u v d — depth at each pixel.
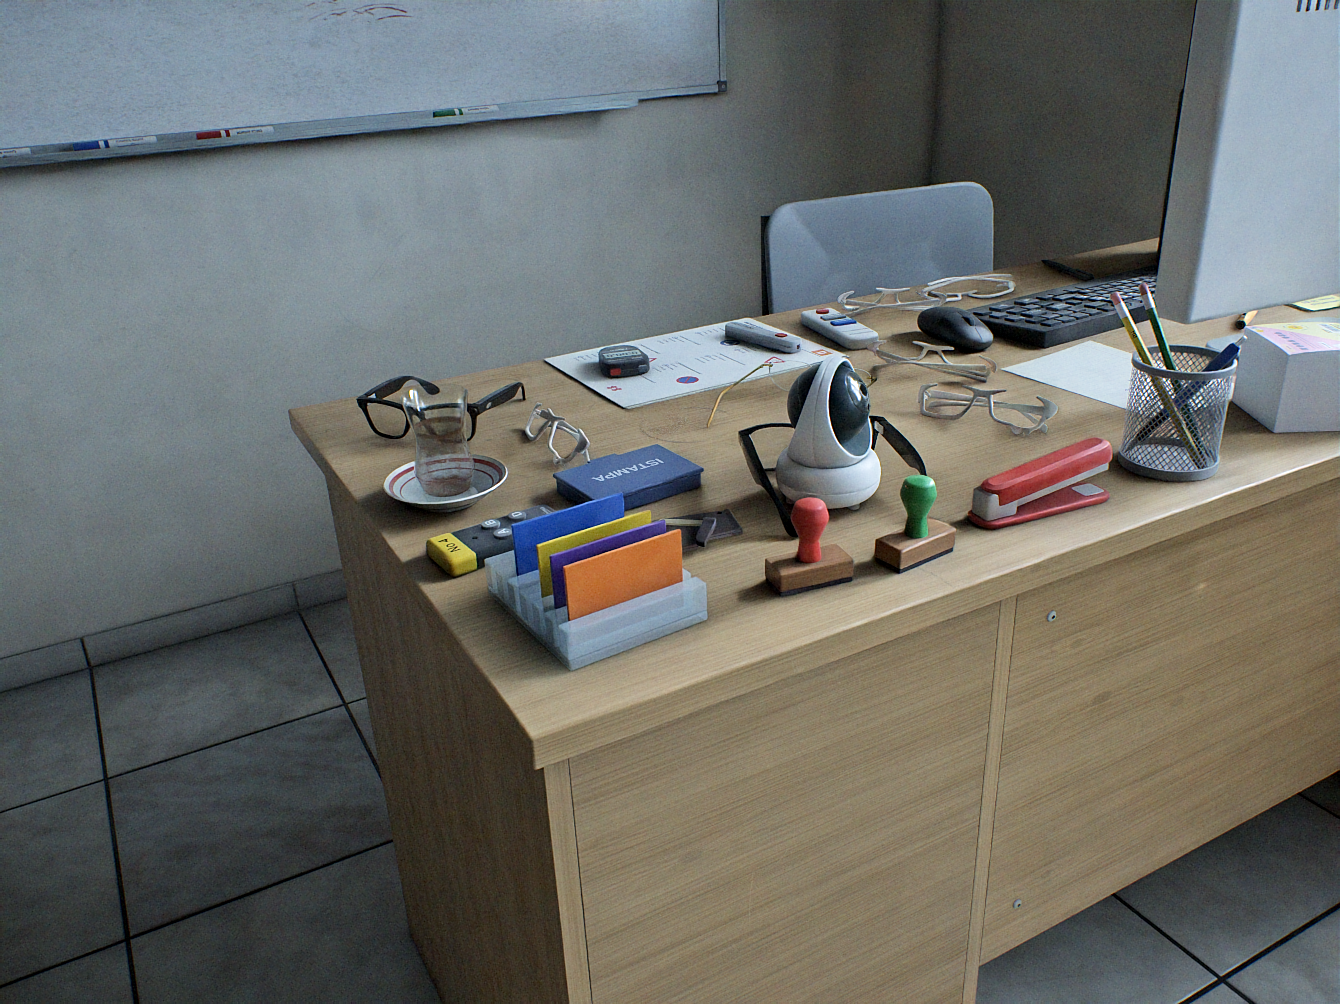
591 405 1.192
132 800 1.793
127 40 1.824
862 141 2.610
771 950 0.909
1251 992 1.366
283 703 2.025
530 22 2.128
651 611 0.764
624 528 0.776
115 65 1.828
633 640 0.756
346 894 1.583
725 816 0.826
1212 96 0.988
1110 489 0.942
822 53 2.476
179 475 2.122
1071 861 1.089
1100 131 2.279
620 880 0.796
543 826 0.760
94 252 1.921
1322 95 1.030
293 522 2.264
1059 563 0.848
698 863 0.829
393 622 1.074
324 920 1.540
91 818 1.757
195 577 2.206
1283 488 0.964
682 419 1.141
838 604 0.788
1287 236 1.079
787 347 1.317
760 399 1.186
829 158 2.582
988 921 1.053
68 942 1.523
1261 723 1.178
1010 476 0.888
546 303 2.365
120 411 2.031
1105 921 1.478
